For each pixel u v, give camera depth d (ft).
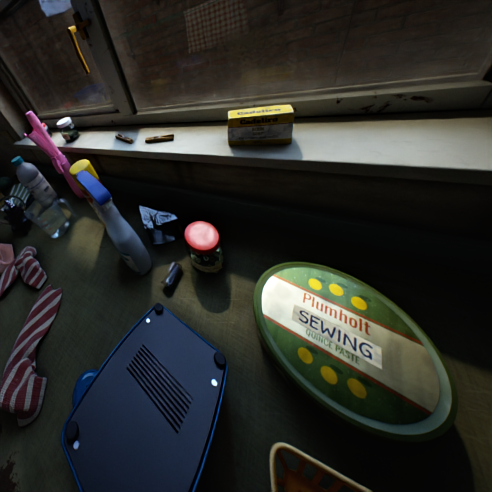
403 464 0.683
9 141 3.376
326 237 1.237
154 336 1.019
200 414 0.762
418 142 0.860
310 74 4.770
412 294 0.953
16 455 1.033
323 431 0.779
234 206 1.486
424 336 0.736
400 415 0.645
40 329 1.451
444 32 3.489
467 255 0.907
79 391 0.970
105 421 0.791
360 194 1.053
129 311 1.341
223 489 0.766
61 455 0.978
